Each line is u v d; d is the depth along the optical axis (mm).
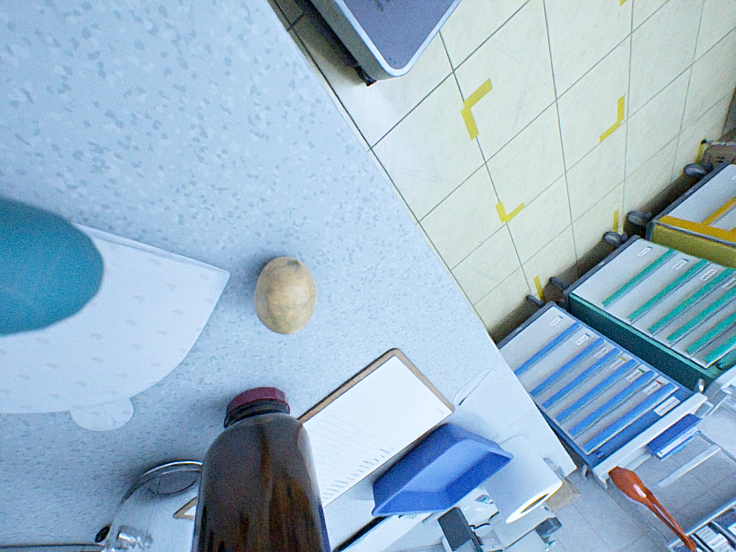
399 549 815
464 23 936
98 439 212
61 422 193
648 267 1625
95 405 189
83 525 257
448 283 268
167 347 183
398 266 233
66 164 126
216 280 174
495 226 1507
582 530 1549
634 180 1754
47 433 193
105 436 213
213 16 119
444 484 620
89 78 115
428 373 343
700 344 1319
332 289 220
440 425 443
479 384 408
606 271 1774
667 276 1575
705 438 1432
